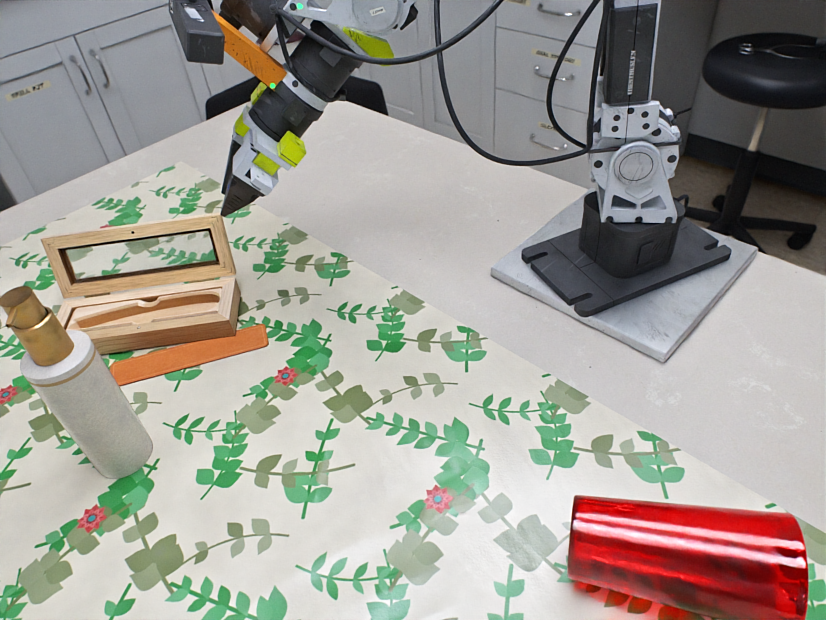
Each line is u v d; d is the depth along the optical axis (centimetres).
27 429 63.4
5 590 50.8
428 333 68.7
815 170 208.9
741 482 52.4
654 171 60.9
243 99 145.4
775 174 218.8
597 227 69.0
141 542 53.0
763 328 65.1
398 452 57.5
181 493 56.2
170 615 48.2
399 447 57.9
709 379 60.8
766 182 219.7
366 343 68.4
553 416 59.0
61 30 175.6
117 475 57.5
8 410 65.5
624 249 66.5
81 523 54.8
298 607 47.8
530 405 60.2
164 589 49.8
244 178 60.3
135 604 49.1
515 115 209.6
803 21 186.7
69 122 188.3
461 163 95.6
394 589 48.2
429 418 60.1
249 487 56.1
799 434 55.4
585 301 66.9
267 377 65.9
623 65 54.9
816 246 191.9
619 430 57.2
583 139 195.6
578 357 64.3
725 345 63.8
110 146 199.5
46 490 57.7
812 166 206.8
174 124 212.9
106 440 54.3
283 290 76.4
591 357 64.2
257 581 49.6
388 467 56.4
